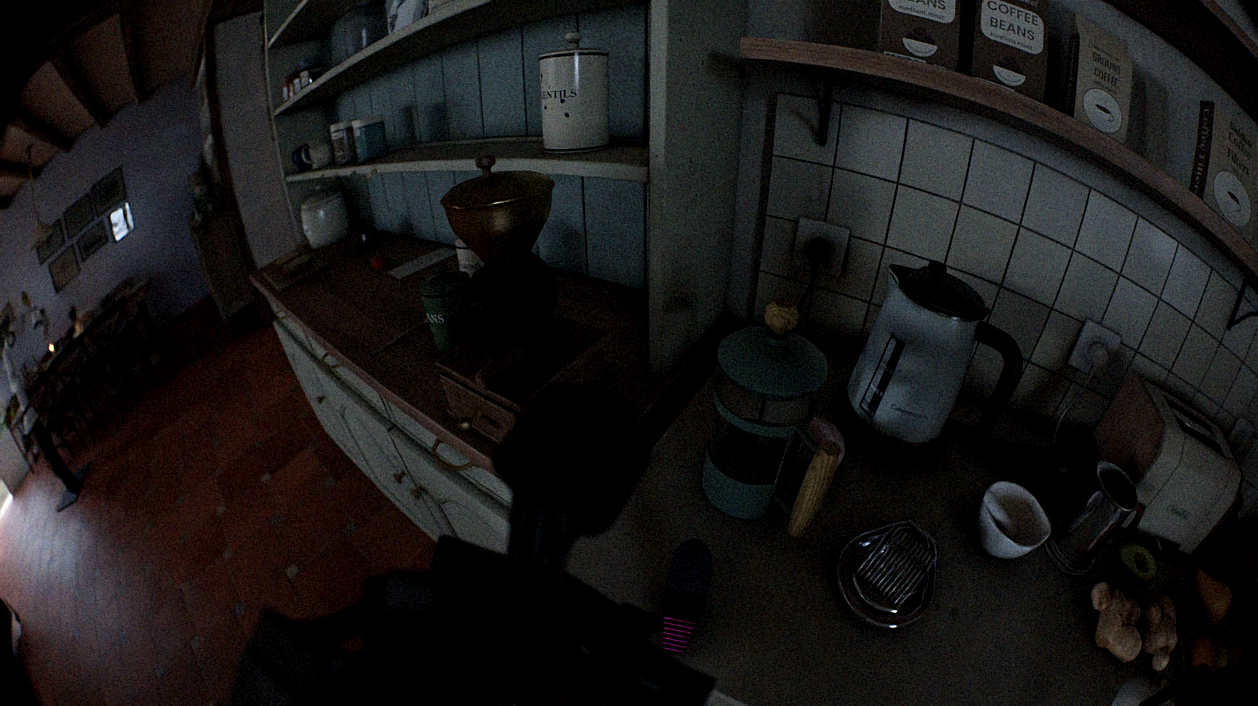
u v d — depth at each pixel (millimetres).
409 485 998
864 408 512
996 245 484
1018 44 266
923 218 530
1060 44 276
